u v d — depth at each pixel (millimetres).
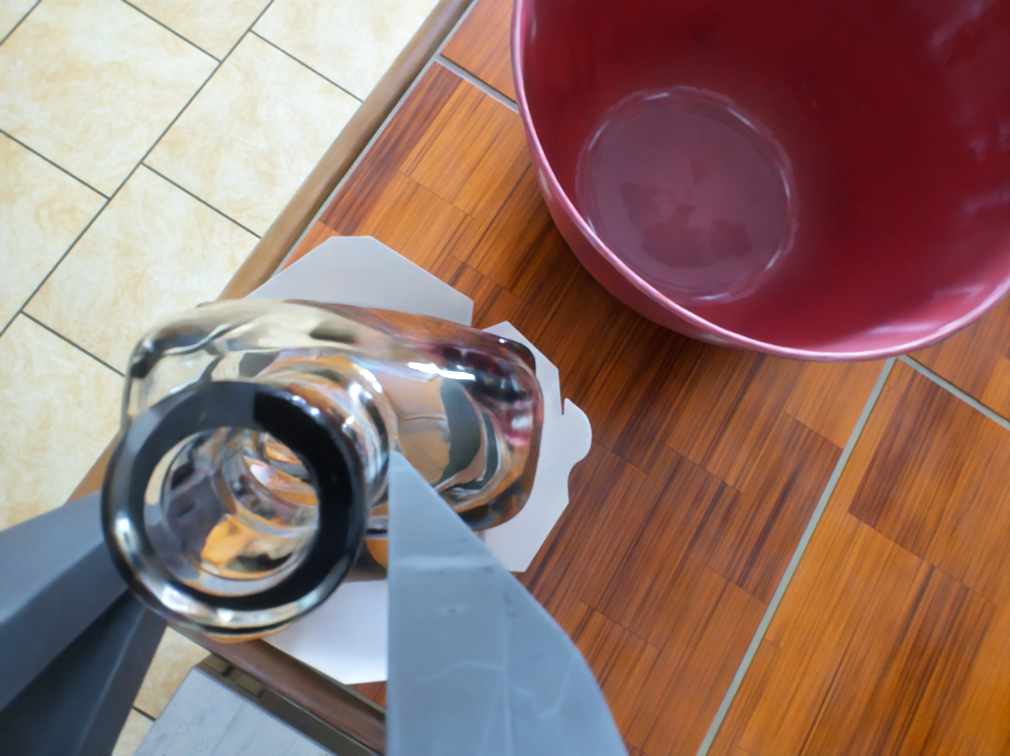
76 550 89
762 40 493
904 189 459
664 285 489
